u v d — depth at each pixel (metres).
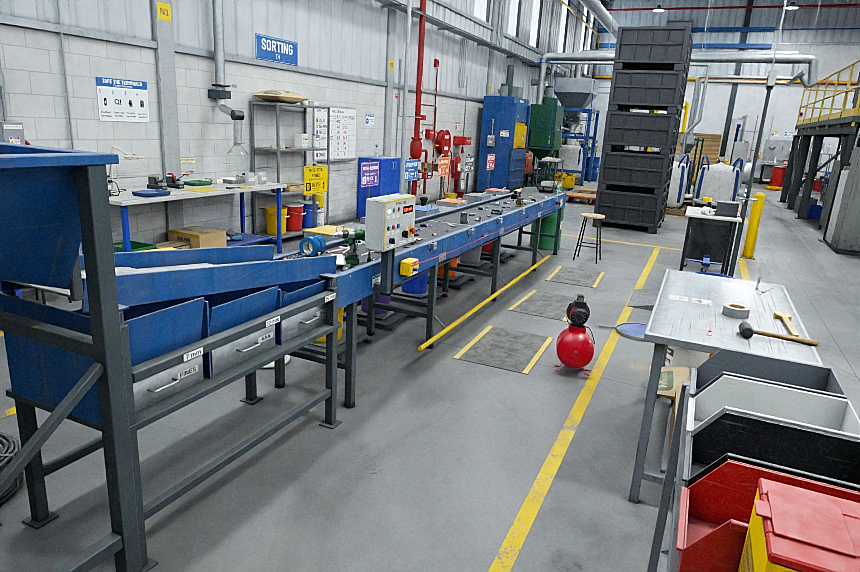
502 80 16.771
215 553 2.439
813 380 1.723
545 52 20.250
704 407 1.636
